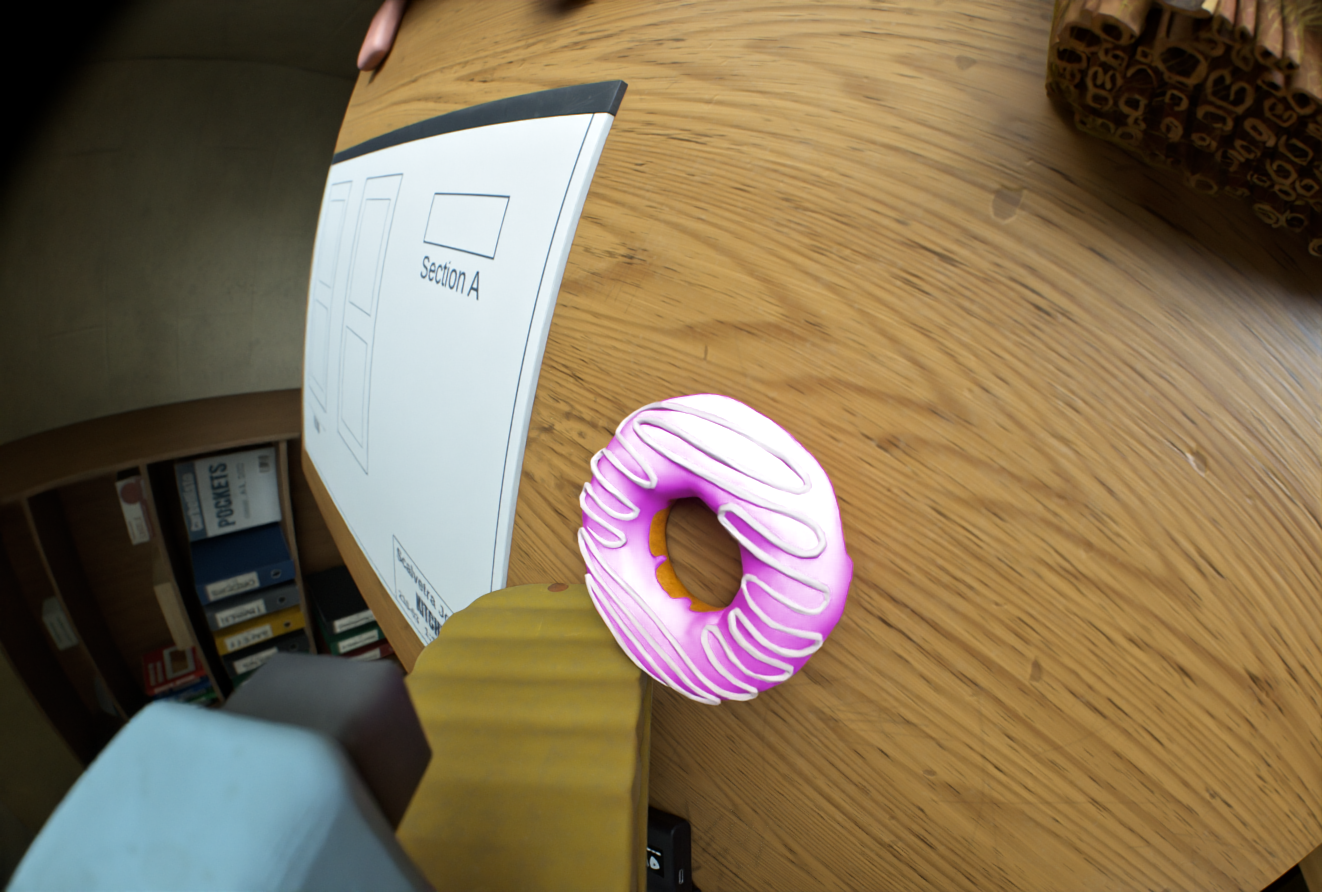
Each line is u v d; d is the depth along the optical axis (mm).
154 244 427
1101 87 55
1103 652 109
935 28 82
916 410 123
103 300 367
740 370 148
